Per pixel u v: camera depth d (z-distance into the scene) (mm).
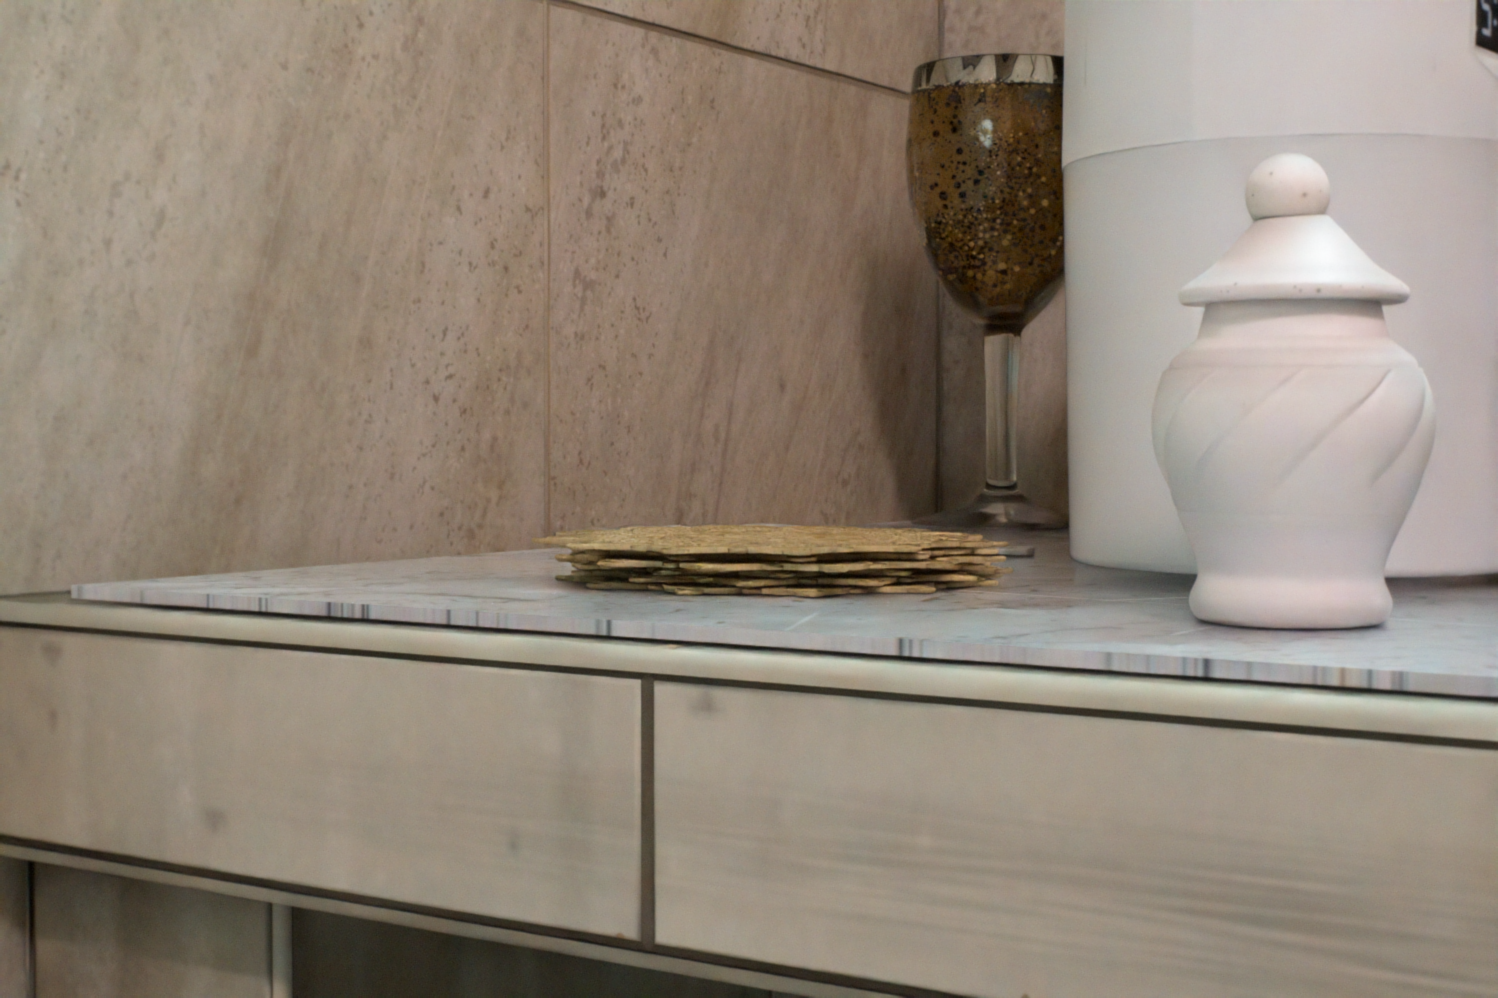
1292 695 324
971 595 465
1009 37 893
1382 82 464
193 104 562
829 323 838
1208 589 396
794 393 817
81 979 506
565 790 398
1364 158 464
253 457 582
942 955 355
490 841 409
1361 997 316
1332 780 318
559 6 692
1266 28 467
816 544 474
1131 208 489
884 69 871
